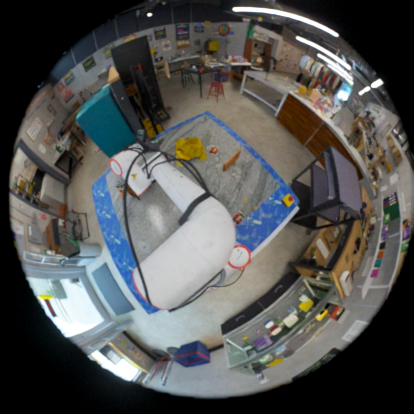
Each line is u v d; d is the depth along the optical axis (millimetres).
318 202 1066
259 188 878
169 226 778
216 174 908
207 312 1217
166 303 158
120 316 1018
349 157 1233
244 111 2487
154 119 1216
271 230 778
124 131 889
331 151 853
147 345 820
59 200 1482
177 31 1734
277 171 1945
